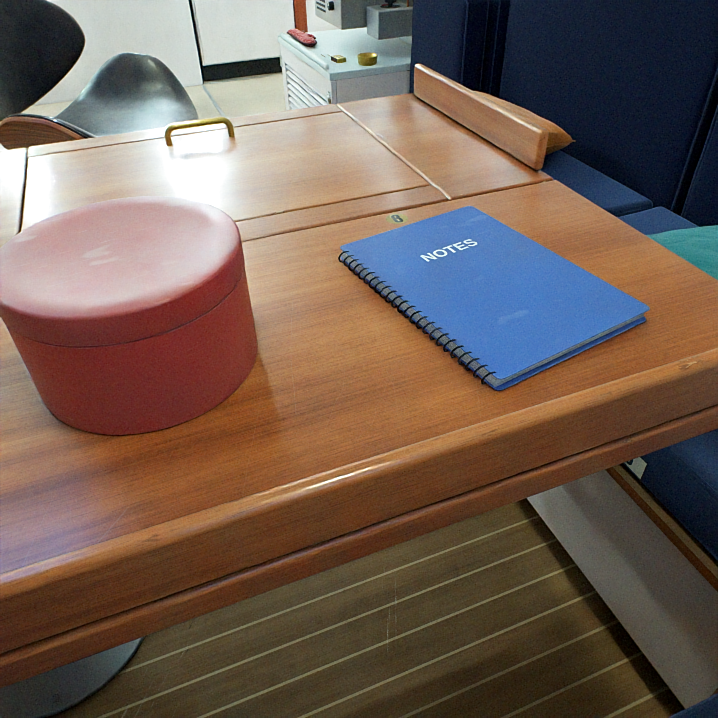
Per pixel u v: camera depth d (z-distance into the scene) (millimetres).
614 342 435
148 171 699
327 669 976
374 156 720
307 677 967
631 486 808
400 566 1117
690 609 793
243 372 404
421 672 969
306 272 518
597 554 966
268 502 276
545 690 944
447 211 602
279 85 3611
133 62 1783
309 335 448
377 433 370
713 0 1060
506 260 503
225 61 3630
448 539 1159
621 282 496
